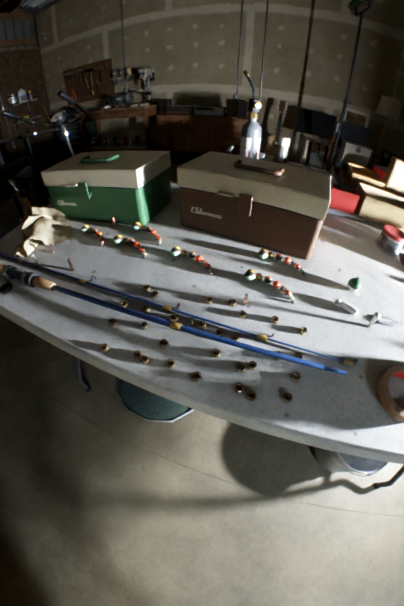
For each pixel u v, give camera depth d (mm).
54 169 590
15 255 560
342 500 744
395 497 711
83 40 2449
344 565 557
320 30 1714
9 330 1277
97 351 387
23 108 3049
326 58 1967
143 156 613
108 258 555
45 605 406
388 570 497
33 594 426
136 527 693
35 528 622
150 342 403
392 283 525
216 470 862
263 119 2894
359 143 2459
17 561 505
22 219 2111
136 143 3529
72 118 3246
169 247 585
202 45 2305
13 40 2088
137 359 381
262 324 433
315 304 469
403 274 554
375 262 581
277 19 1778
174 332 418
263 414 325
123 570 571
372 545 591
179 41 2318
